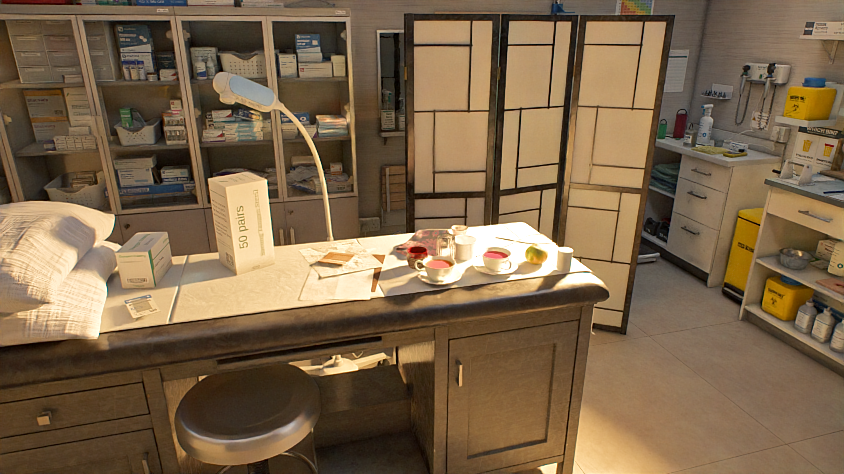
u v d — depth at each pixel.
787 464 2.208
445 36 2.492
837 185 2.868
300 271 1.826
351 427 2.062
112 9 2.585
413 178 2.705
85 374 1.400
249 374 1.677
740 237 3.443
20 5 2.483
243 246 1.782
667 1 3.845
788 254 3.088
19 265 1.357
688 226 3.793
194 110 2.840
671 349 2.991
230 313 1.559
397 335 1.661
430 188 2.742
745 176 3.455
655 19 2.551
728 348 3.002
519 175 2.821
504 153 2.738
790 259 2.975
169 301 1.626
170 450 1.574
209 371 1.529
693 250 3.770
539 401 1.929
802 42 3.290
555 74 2.711
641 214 2.872
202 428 1.445
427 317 1.627
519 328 1.784
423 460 2.054
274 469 2.174
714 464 2.207
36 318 1.384
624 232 2.942
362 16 3.321
